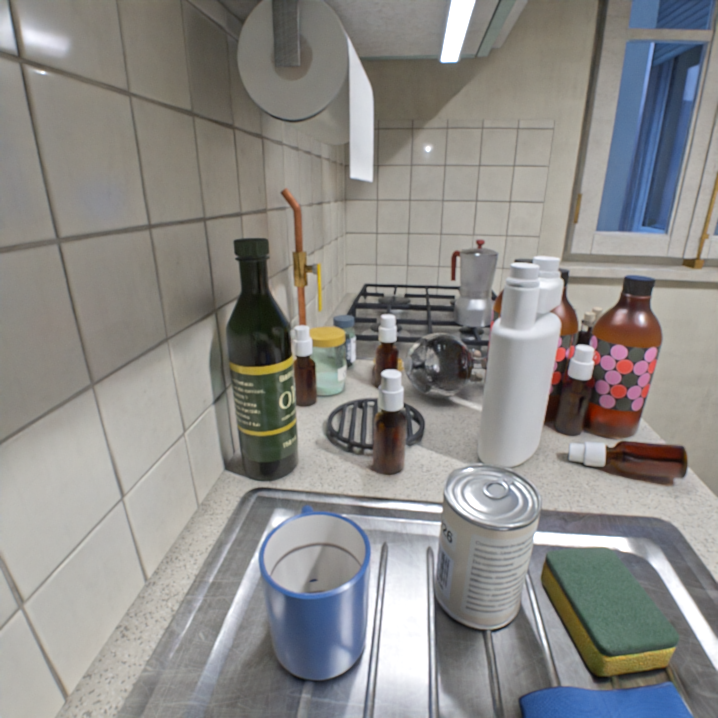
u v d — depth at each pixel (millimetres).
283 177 717
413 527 444
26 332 246
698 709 278
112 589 331
